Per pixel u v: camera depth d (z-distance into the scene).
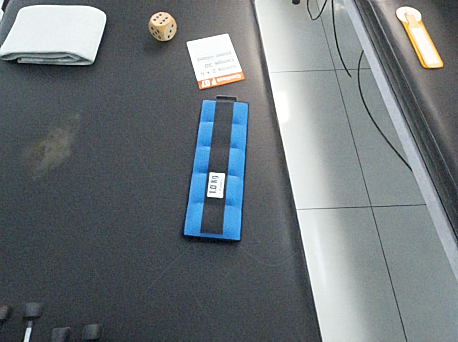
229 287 0.531
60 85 0.750
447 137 0.659
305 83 1.378
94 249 0.569
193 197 0.577
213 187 0.574
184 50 0.795
